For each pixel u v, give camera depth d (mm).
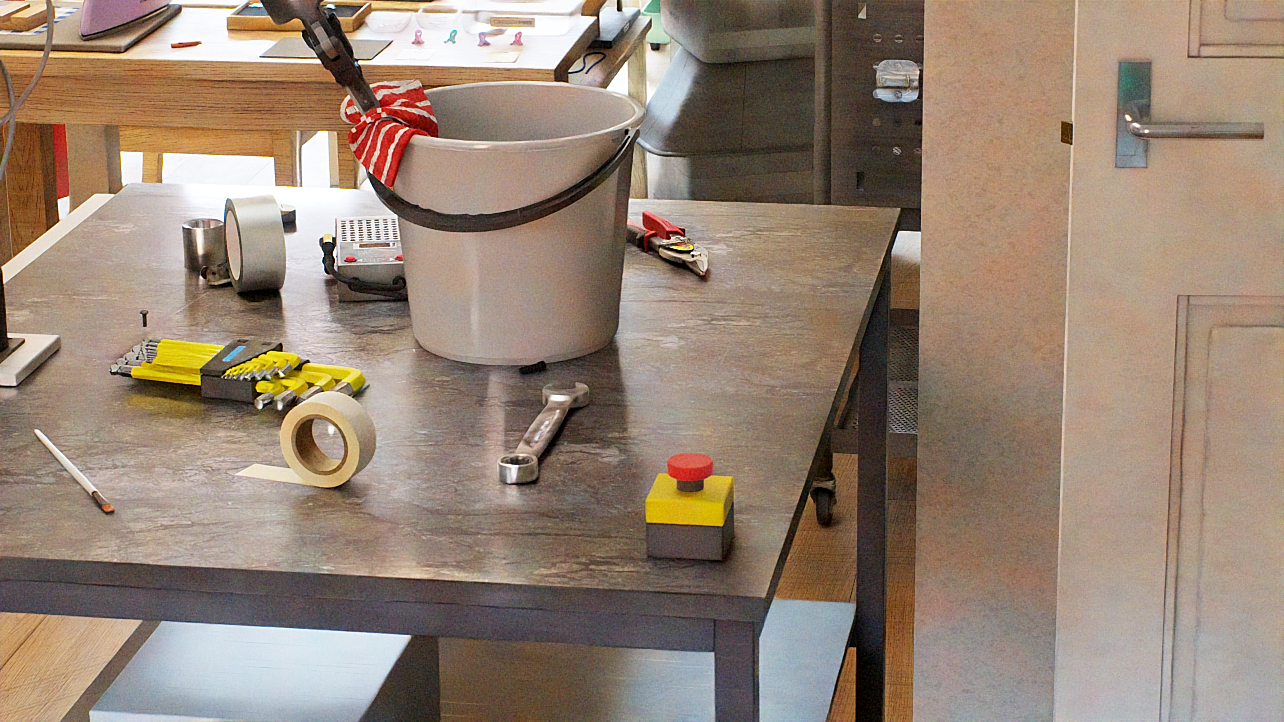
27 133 5034
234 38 4811
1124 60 3099
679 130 6251
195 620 2795
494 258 3243
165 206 3911
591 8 5107
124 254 3709
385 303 3509
